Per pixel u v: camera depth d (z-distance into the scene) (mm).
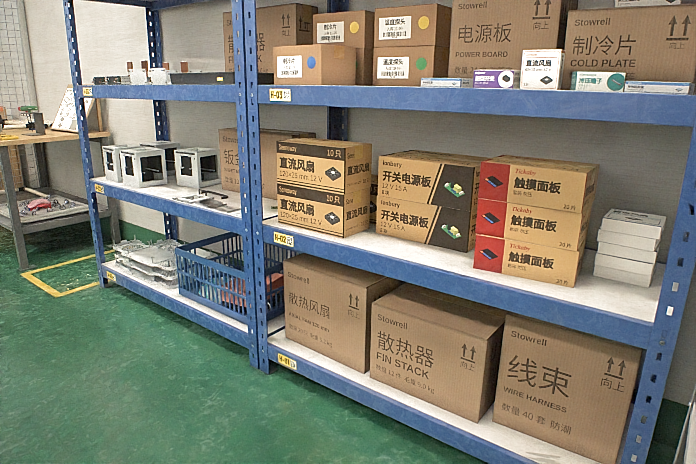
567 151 1391
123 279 2292
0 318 2110
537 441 1248
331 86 1289
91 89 2088
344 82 1425
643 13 1002
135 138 2811
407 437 1436
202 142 2427
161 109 2561
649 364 952
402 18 1362
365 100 1233
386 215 1475
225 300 1891
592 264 1263
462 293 1184
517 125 1463
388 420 1510
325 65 1353
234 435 1434
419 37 1347
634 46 1027
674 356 1331
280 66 1445
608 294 1079
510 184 1134
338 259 1411
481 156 1555
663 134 1234
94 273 2641
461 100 1077
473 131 1553
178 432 1440
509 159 1197
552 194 1082
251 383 1690
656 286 1123
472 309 1412
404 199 1421
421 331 1364
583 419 1171
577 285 1128
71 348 1885
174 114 2522
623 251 1131
